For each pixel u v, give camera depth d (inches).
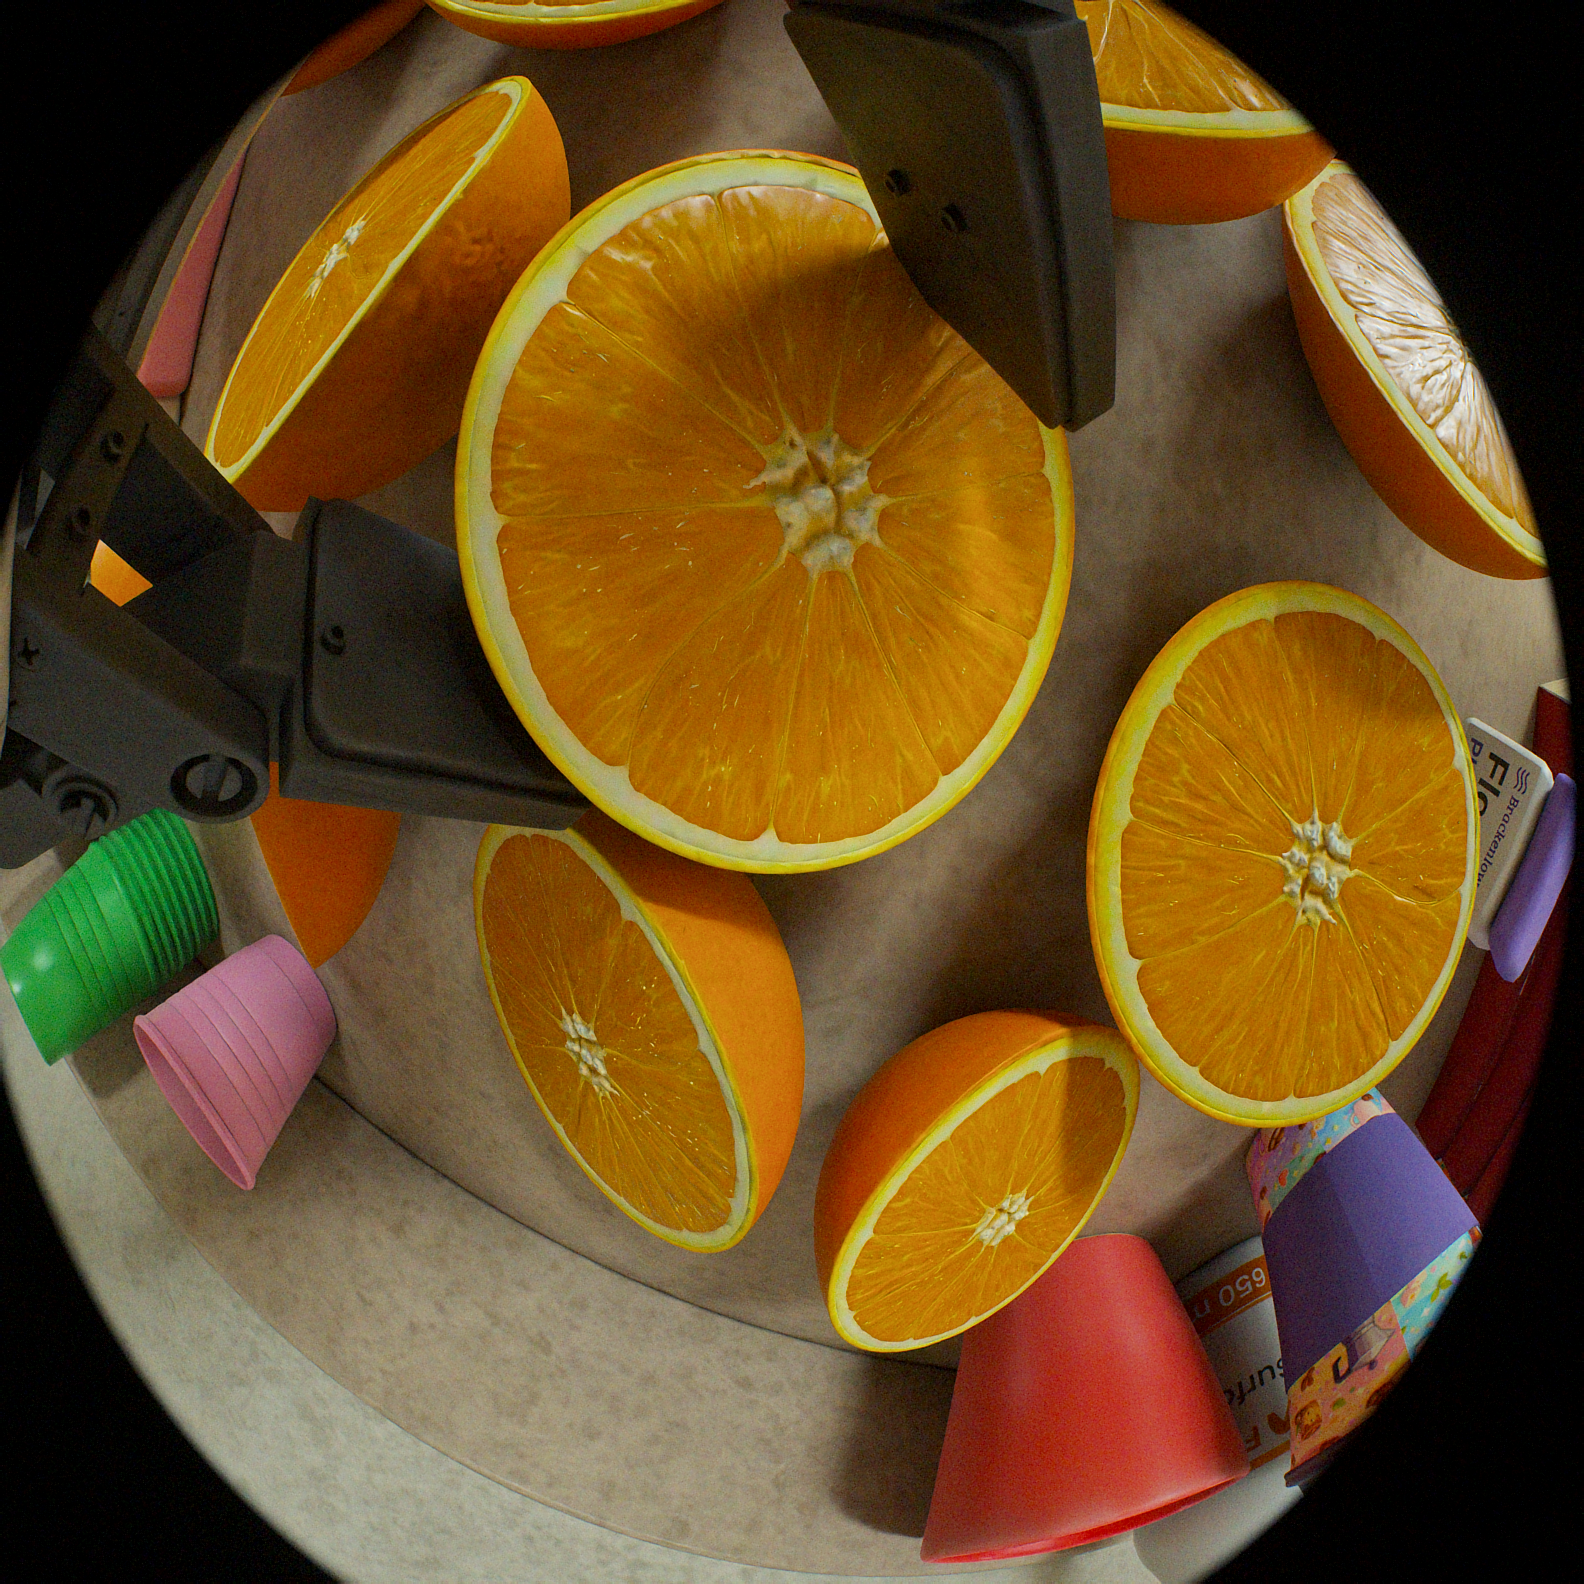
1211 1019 2.86
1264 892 2.68
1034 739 4.05
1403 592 2.85
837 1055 5.36
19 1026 3.72
